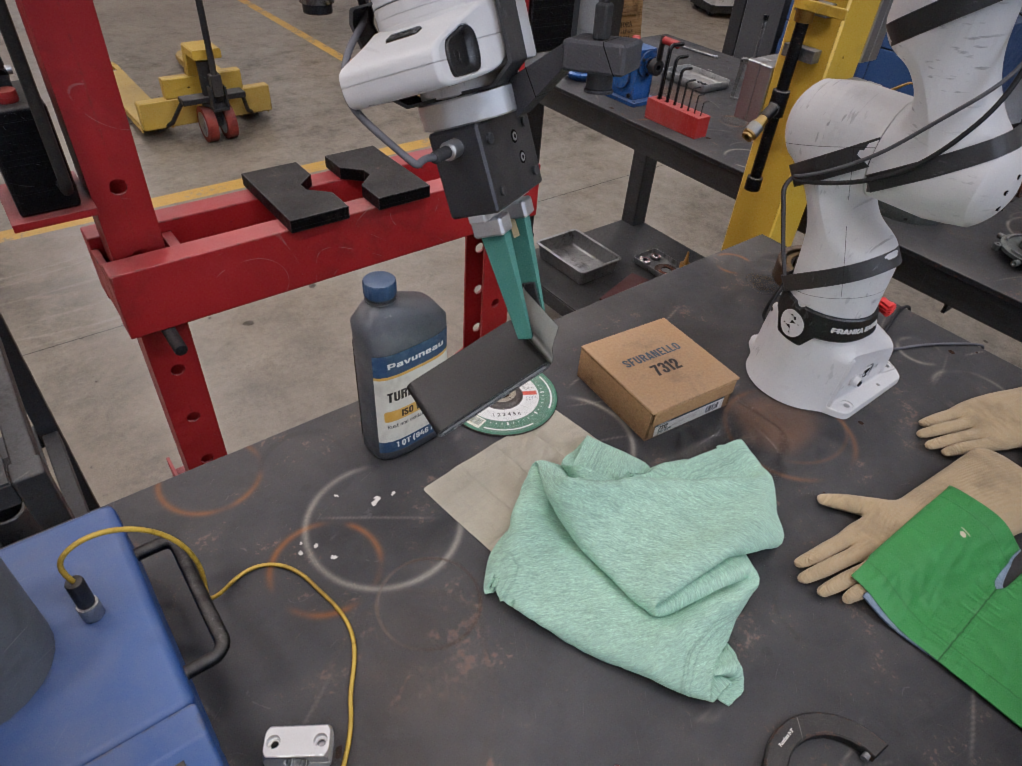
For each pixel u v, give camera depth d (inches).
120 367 87.20
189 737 18.12
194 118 142.05
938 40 25.23
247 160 136.16
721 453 32.39
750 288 45.44
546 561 26.91
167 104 137.45
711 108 72.54
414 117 159.52
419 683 24.01
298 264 48.64
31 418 50.49
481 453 32.50
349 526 28.88
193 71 136.78
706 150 63.42
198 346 91.36
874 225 31.92
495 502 30.19
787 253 42.82
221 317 96.52
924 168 27.33
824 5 40.87
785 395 36.49
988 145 25.96
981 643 26.29
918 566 27.68
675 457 33.18
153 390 84.38
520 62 15.35
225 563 27.14
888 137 28.19
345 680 23.92
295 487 30.28
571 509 27.48
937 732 23.81
